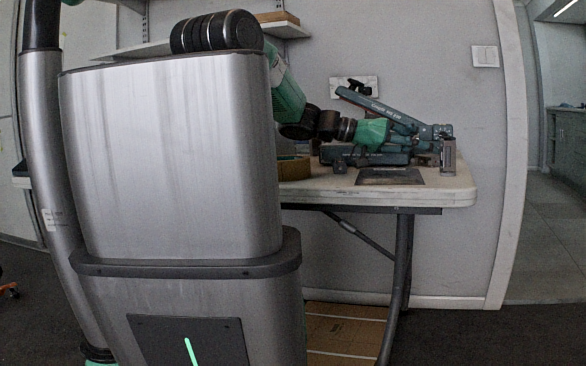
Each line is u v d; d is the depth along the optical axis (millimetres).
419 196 644
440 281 1322
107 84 295
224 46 465
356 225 1377
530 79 3698
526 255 1717
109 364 422
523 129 1080
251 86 300
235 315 330
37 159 370
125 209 322
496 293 1239
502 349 991
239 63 292
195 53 288
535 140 3865
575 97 3389
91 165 313
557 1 2443
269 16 1074
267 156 322
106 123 304
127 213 323
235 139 306
